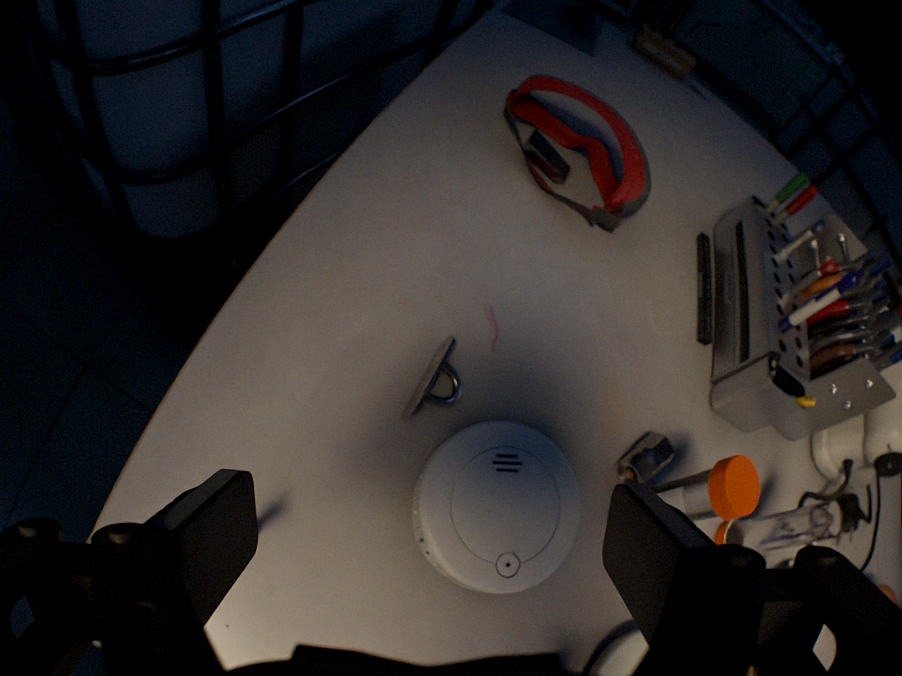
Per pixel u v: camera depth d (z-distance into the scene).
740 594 0.052
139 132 0.534
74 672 0.728
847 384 0.286
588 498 0.319
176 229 0.757
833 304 0.318
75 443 0.912
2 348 0.921
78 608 0.061
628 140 0.366
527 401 0.333
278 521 0.271
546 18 0.561
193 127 0.575
